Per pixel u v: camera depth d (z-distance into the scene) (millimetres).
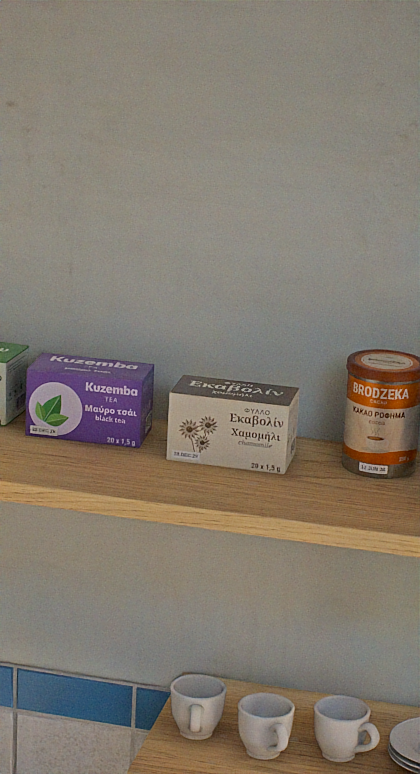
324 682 2231
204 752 2073
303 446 2106
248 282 2112
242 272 2111
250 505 1932
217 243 2108
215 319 2134
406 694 2210
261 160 2069
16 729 2340
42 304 2178
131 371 2083
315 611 2207
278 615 2220
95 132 2104
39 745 2337
